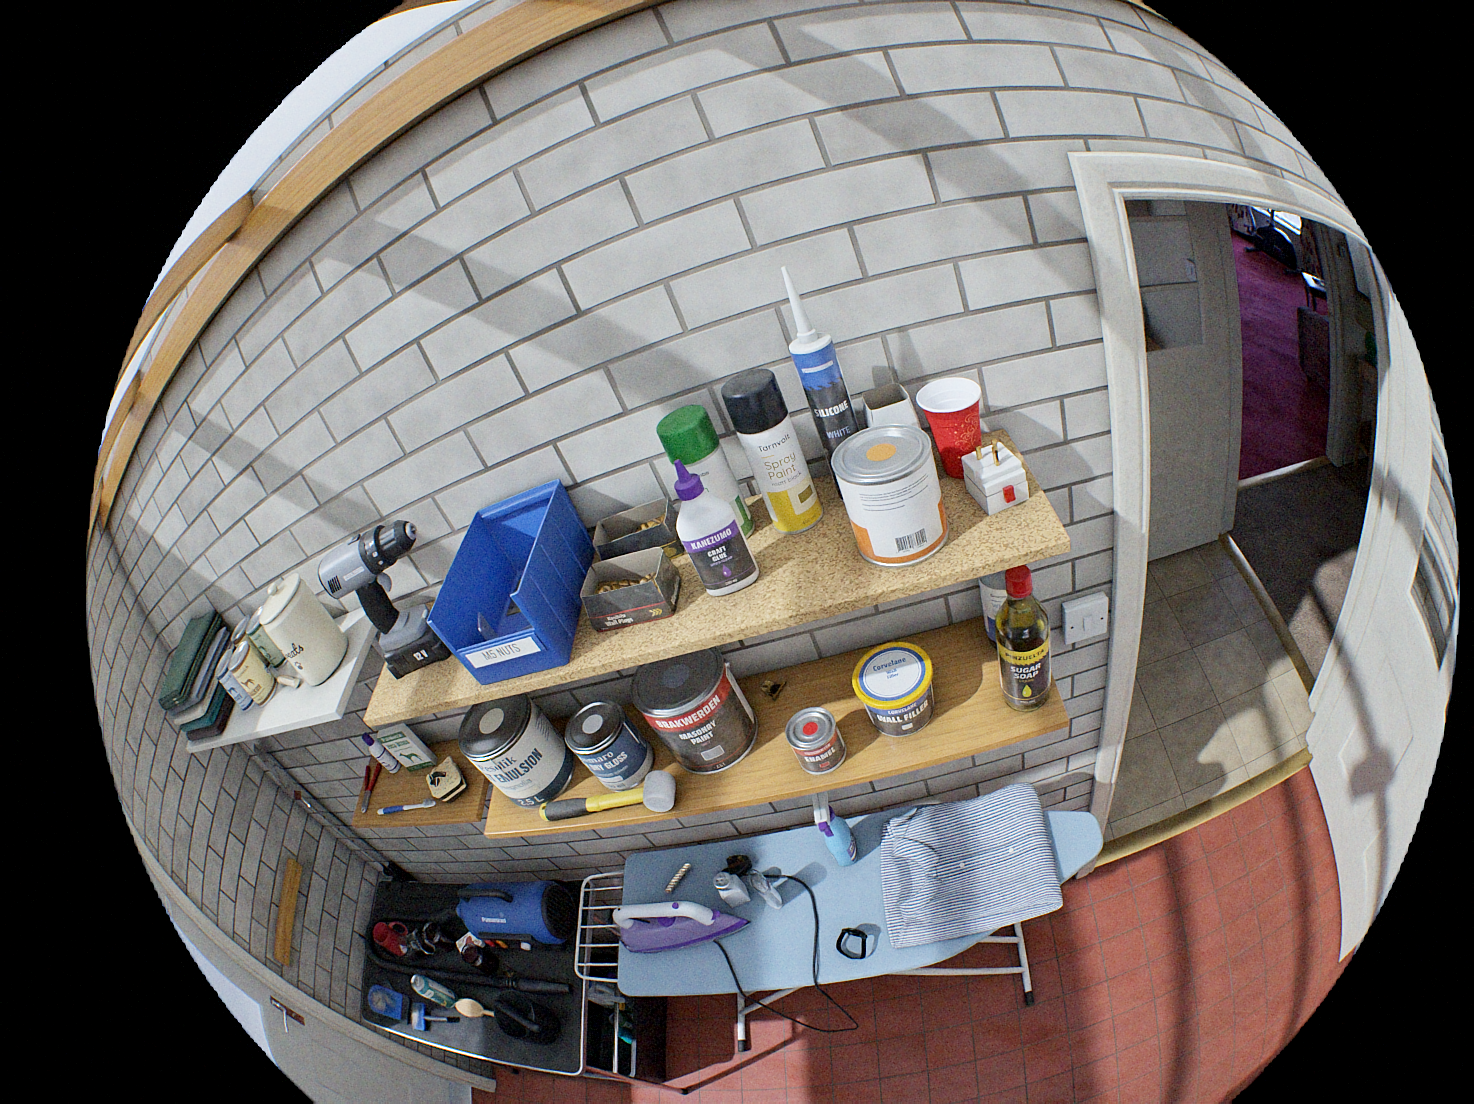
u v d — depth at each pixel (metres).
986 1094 1.443
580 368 0.808
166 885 0.718
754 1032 1.866
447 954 1.525
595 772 1.050
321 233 0.611
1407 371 0.692
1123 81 0.510
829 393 0.757
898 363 0.821
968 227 0.696
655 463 0.906
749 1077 1.731
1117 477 0.913
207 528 0.906
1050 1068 1.429
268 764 1.216
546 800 1.098
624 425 0.866
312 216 0.587
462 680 0.858
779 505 0.826
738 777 1.033
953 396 0.809
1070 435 0.887
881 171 0.652
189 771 1.114
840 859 1.315
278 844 1.422
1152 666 2.383
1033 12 0.458
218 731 0.940
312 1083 0.946
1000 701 0.976
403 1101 1.449
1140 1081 1.216
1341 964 0.898
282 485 0.872
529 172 0.625
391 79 0.469
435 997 1.318
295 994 1.125
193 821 1.050
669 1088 1.637
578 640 0.838
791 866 1.382
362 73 0.411
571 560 0.884
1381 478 1.137
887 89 0.577
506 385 0.814
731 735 1.021
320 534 0.945
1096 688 1.262
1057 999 1.617
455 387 0.807
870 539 0.738
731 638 0.771
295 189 0.511
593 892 1.609
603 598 0.801
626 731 1.039
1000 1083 1.457
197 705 0.910
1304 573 2.316
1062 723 0.912
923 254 0.723
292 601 0.847
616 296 0.748
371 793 1.255
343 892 1.635
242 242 0.530
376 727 1.290
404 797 1.216
